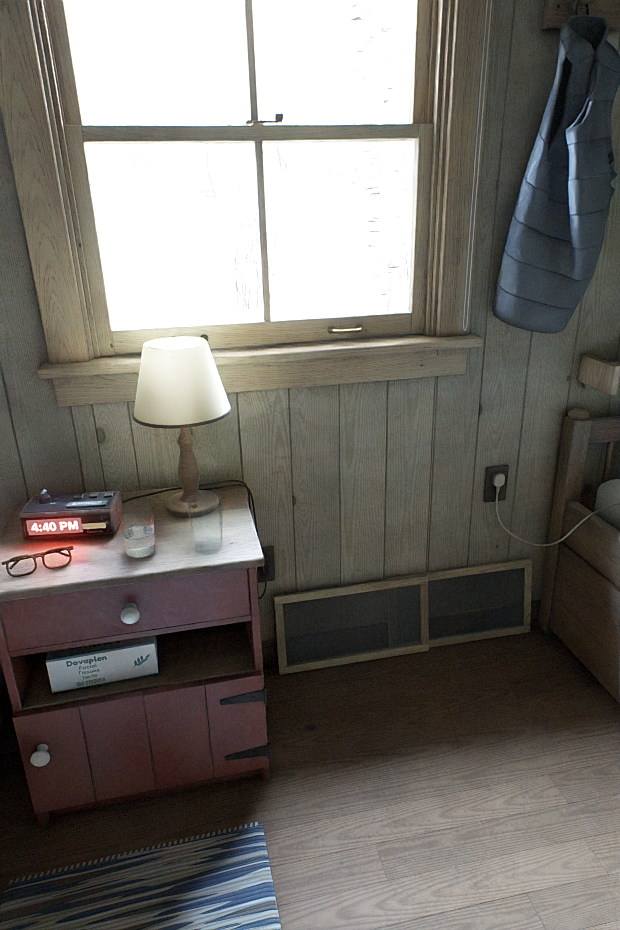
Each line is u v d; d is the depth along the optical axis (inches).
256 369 64.54
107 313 61.40
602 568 70.08
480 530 78.14
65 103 56.31
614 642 69.23
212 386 56.30
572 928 50.50
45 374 58.86
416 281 66.42
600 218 60.35
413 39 60.55
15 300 58.40
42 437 63.30
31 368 60.77
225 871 54.83
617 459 78.41
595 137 58.05
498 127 61.56
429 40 60.34
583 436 72.57
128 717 56.24
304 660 77.15
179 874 54.73
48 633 52.51
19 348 59.93
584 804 60.22
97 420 63.78
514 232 62.02
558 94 59.22
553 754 65.41
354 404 68.79
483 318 68.23
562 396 73.65
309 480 70.95
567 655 79.01
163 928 50.90
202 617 54.97
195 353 54.93
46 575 51.73
